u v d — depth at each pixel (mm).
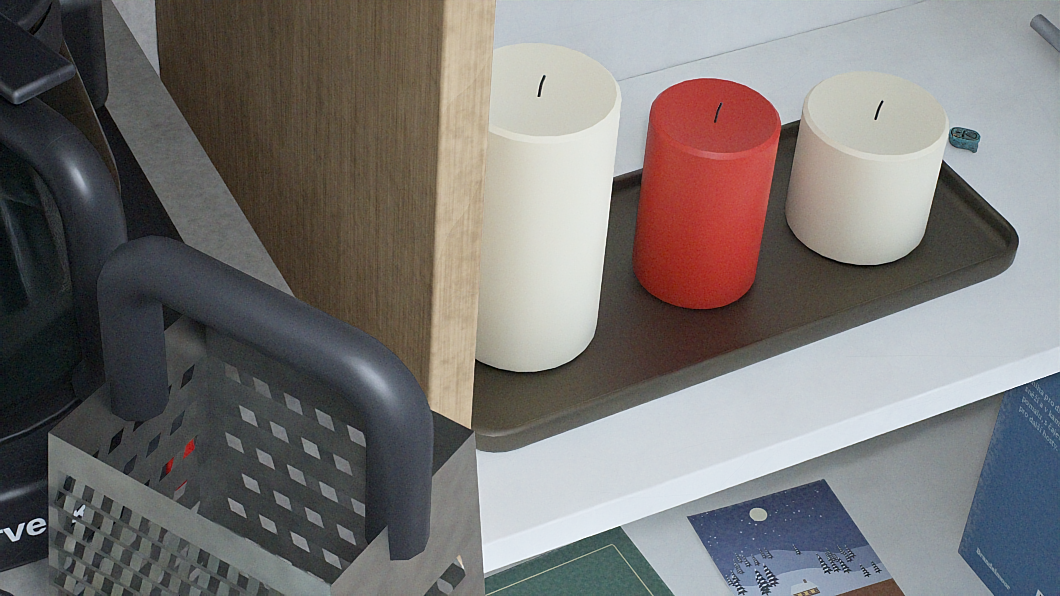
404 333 772
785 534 1341
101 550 554
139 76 910
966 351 975
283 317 470
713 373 946
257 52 842
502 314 920
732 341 967
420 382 770
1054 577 1249
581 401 933
